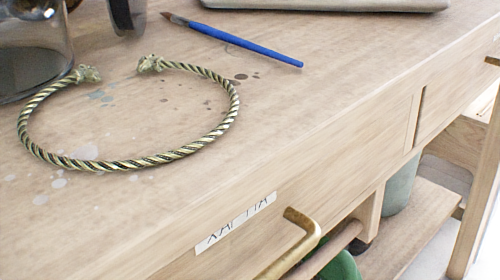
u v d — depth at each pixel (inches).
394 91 14.15
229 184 9.54
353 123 12.78
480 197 39.25
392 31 17.63
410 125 18.60
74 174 9.58
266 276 11.02
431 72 16.00
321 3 18.78
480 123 52.06
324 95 12.93
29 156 10.08
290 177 11.22
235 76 13.87
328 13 19.34
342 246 18.81
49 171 9.64
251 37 16.71
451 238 49.44
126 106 12.16
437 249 48.03
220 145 10.68
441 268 45.75
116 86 13.15
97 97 12.55
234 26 17.70
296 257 11.67
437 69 16.36
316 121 11.70
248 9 19.59
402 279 44.54
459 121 54.89
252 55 15.28
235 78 13.75
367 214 19.41
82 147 10.45
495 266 45.92
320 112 12.10
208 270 11.33
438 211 40.51
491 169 37.65
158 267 8.69
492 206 42.58
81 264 7.48
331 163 14.33
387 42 16.60
